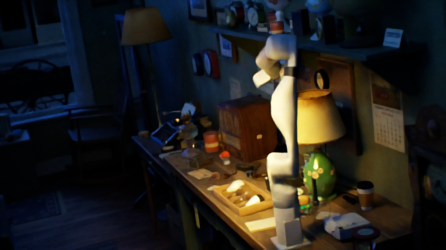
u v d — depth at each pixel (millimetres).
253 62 3754
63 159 6631
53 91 8227
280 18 2985
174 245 4582
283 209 2321
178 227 4545
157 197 5559
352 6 2249
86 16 6458
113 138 6070
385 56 2179
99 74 6608
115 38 6596
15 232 5203
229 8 3357
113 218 5224
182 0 4810
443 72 2183
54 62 16123
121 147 6116
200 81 4809
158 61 5898
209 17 4230
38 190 6155
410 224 2421
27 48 18875
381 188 2713
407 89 2330
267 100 3415
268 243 2419
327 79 2895
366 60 2158
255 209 2710
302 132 2619
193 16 4514
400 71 2305
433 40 2197
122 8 6564
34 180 6135
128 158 6654
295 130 2304
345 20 2476
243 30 3251
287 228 2333
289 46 2307
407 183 2523
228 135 3495
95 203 5613
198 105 4650
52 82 8119
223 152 3458
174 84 5534
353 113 2762
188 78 5093
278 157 2297
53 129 6553
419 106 2348
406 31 2327
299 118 2628
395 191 2616
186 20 4821
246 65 3868
